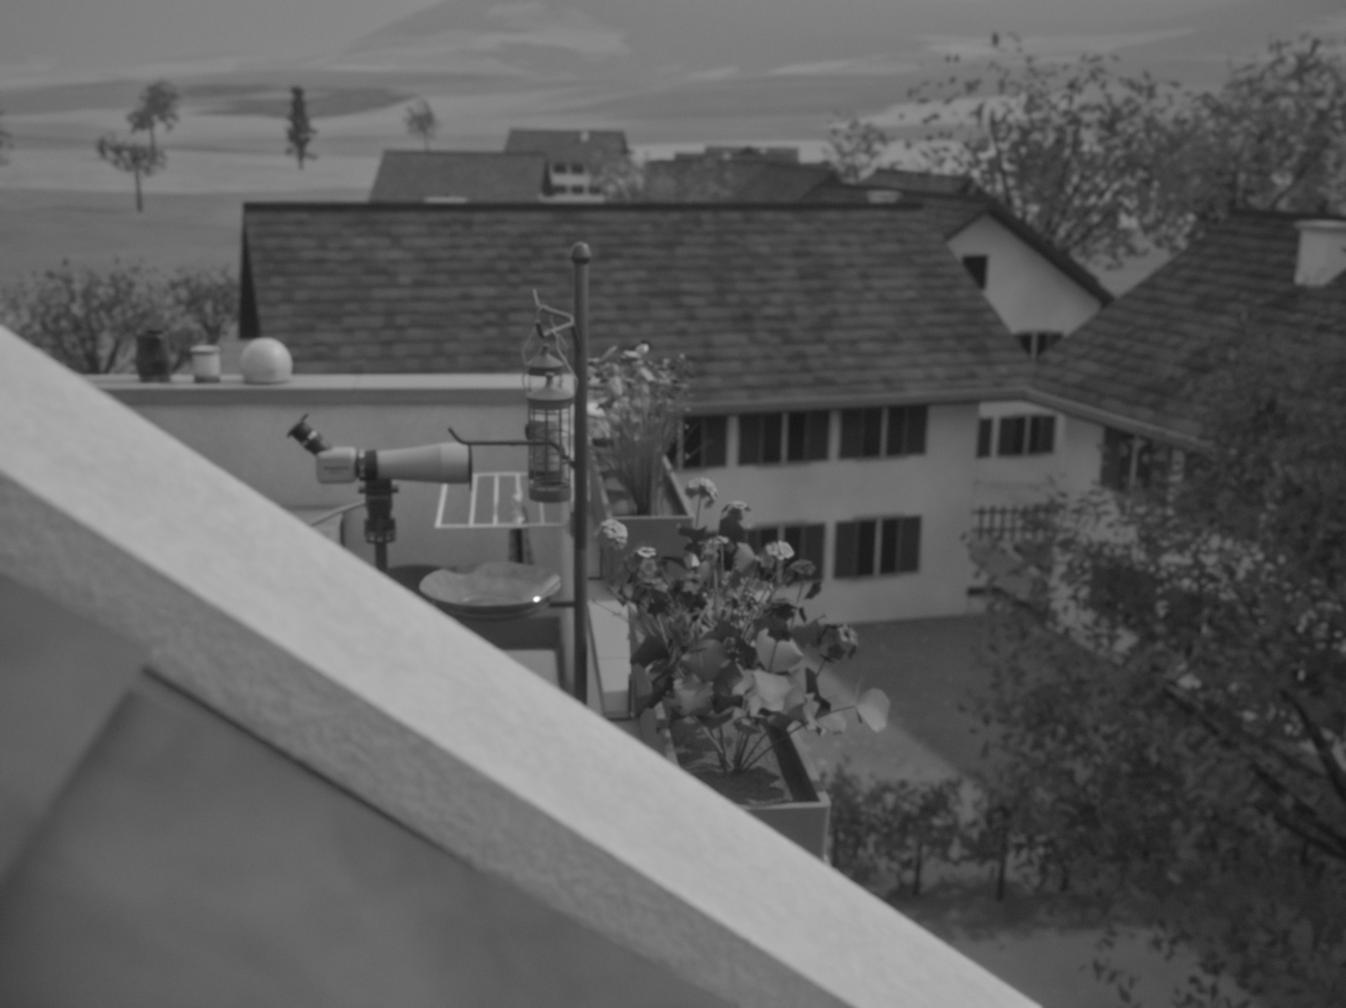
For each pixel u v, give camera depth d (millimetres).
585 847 807
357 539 5447
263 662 760
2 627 614
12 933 455
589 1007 675
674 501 3175
